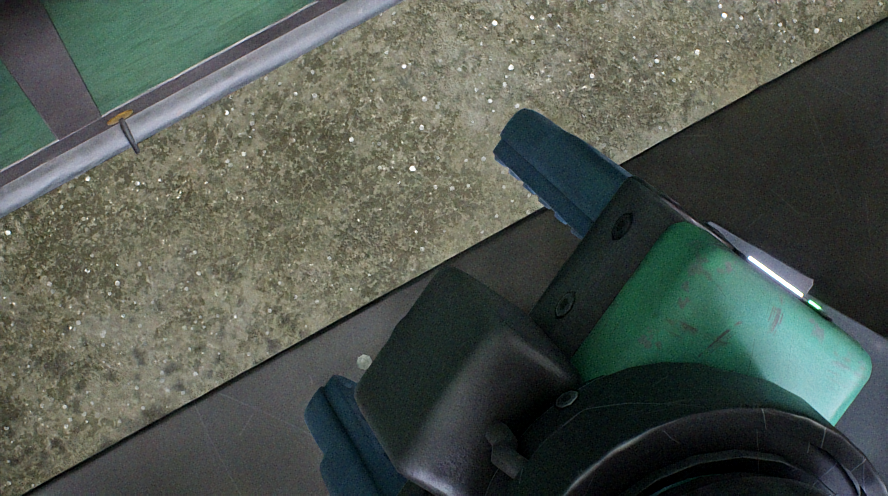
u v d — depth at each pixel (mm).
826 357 284
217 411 457
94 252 1254
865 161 476
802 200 473
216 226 1262
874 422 442
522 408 279
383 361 297
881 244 474
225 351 1254
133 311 1252
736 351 280
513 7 1292
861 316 472
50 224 1253
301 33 1045
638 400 259
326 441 361
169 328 1253
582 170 334
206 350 1253
